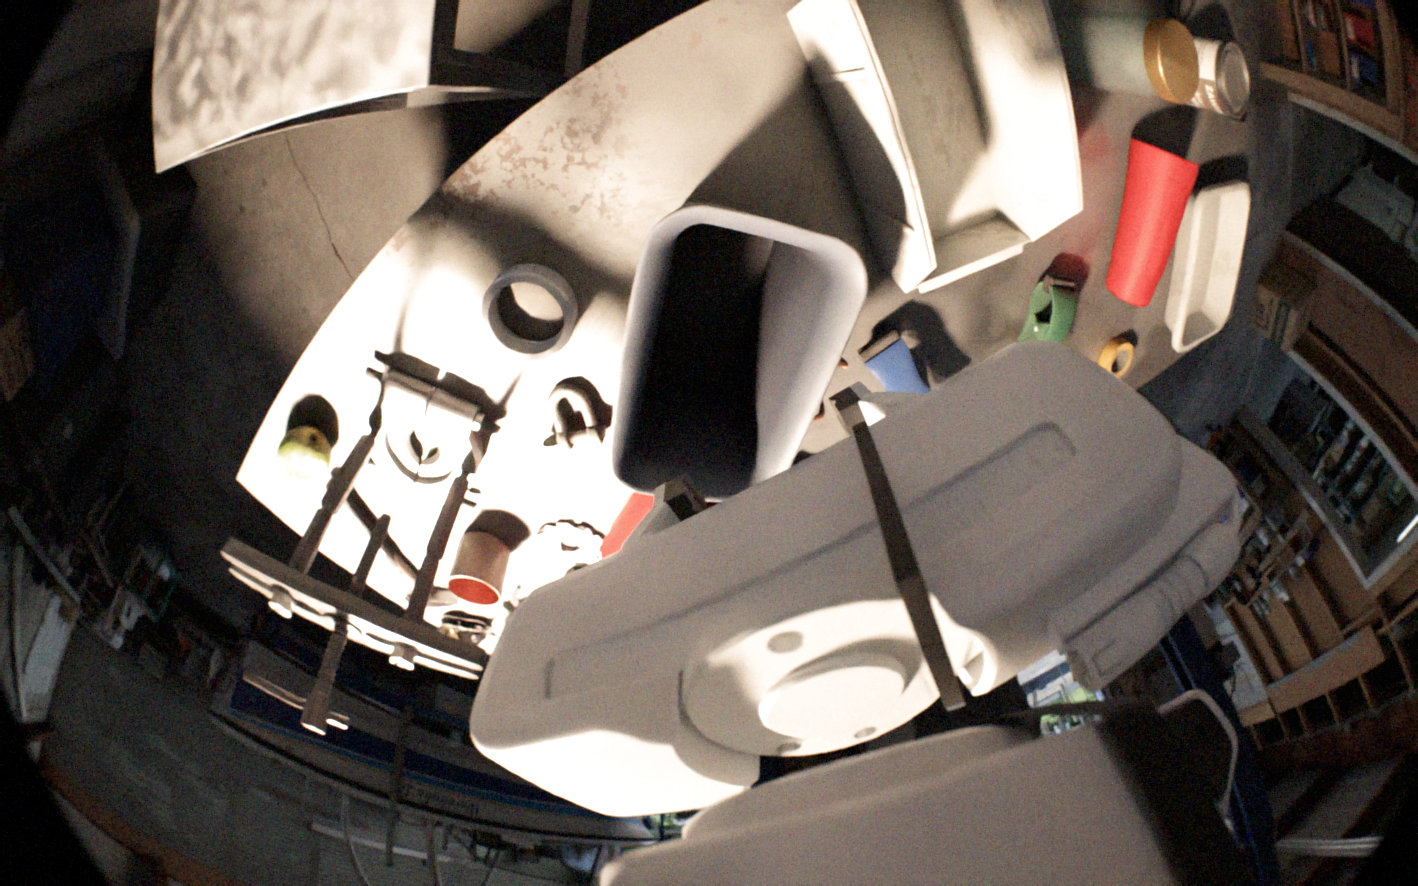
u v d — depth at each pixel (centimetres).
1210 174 31.0
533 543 57.5
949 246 35.7
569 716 7.2
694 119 29.4
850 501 10.3
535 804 260.5
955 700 7.4
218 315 94.1
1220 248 36.8
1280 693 140.2
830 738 8.9
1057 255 38.9
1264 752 142.0
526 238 33.3
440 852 369.3
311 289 101.6
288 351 111.9
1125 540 5.9
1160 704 354.6
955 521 8.4
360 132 78.7
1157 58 15.0
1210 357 171.3
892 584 7.1
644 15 77.4
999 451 9.0
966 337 44.5
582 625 11.3
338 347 35.6
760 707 7.8
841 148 31.7
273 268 93.0
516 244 33.5
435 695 242.8
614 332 39.9
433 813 180.8
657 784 7.9
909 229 26.5
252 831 143.9
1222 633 261.9
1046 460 8.1
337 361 36.5
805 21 22.6
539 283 33.5
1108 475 6.5
